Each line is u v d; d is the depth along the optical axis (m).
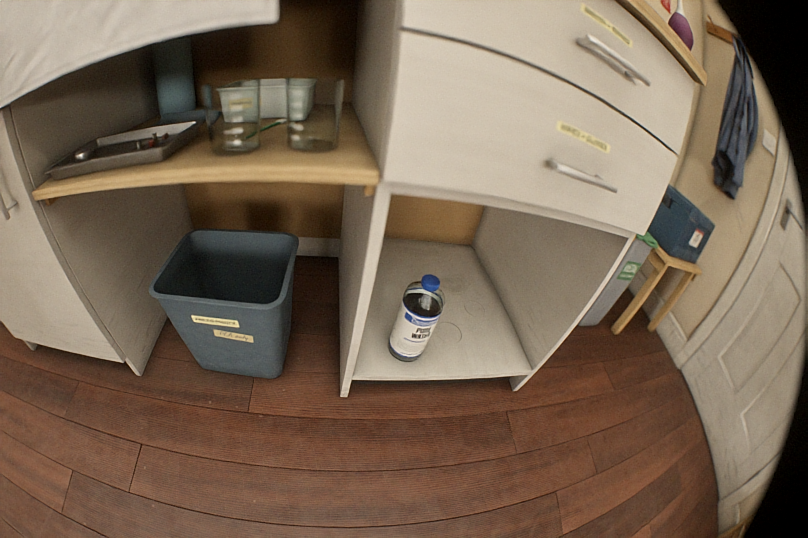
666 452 0.429
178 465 0.555
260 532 0.467
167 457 0.565
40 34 0.145
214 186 0.921
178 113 0.583
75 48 0.171
